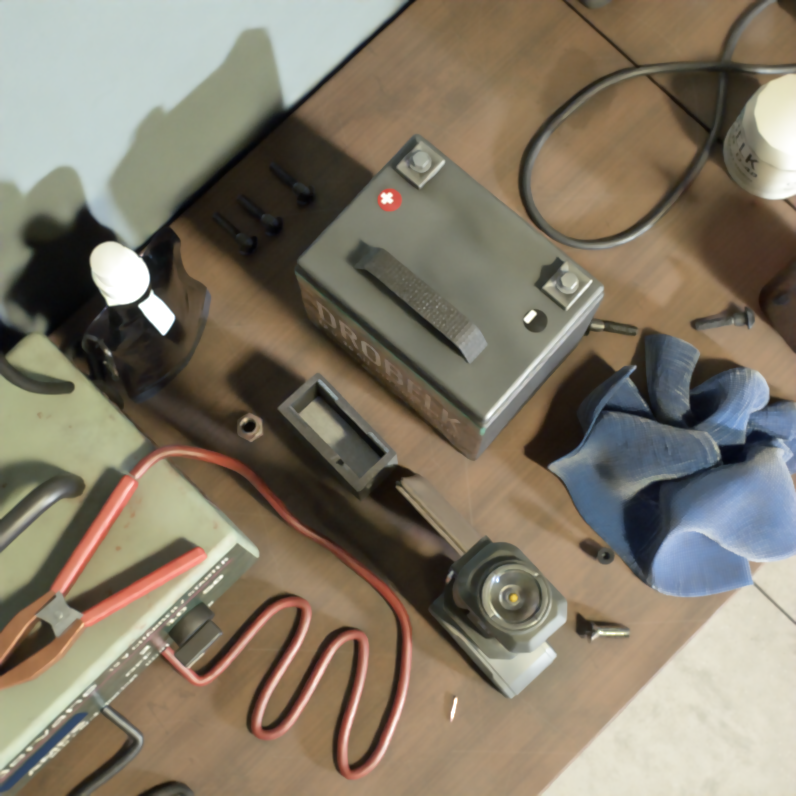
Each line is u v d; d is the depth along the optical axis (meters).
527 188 1.123
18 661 0.900
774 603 1.960
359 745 1.049
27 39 0.774
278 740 1.050
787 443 1.078
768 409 1.070
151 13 0.857
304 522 1.081
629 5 1.160
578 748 1.047
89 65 0.848
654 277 1.116
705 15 1.158
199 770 1.046
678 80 1.147
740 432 1.051
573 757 1.046
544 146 1.137
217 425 1.096
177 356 1.044
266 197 1.131
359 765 1.046
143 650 0.966
